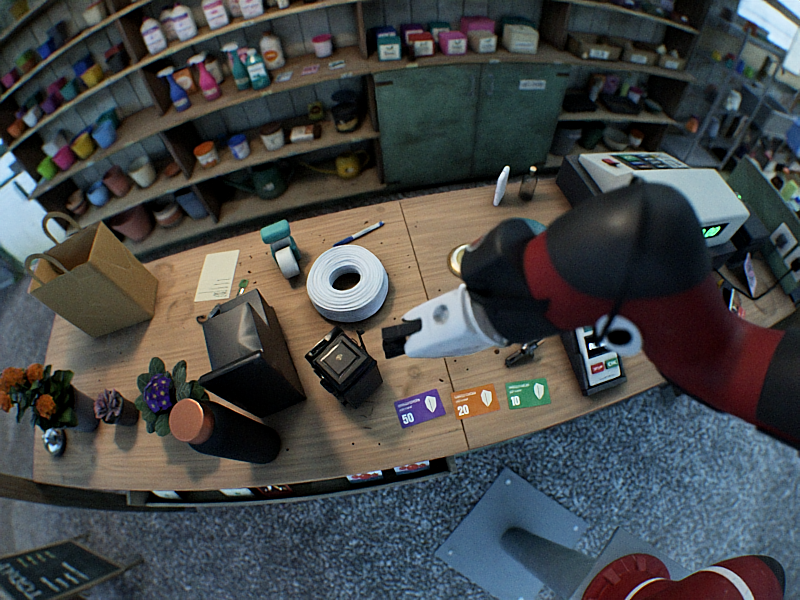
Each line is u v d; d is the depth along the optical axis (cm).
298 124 186.0
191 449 59.9
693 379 21.3
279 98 177.6
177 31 107.8
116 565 98.0
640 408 145.5
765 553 90.2
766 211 72.8
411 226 85.6
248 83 137.7
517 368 66.7
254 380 49.6
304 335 72.2
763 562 16.9
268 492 73.2
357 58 147.5
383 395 65.3
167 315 76.1
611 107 185.0
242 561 118.0
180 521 125.5
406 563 119.5
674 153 235.3
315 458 59.6
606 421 144.1
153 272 83.3
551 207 87.7
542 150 202.6
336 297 70.0
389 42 134.8
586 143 223.0
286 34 144.6
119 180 160.1
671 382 24.4
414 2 142.7
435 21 154.5
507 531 122.0
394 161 191.7
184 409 38.7
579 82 200.2
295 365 68.9
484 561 117.0
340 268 74.9
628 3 124.0
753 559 18.3
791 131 207.5
